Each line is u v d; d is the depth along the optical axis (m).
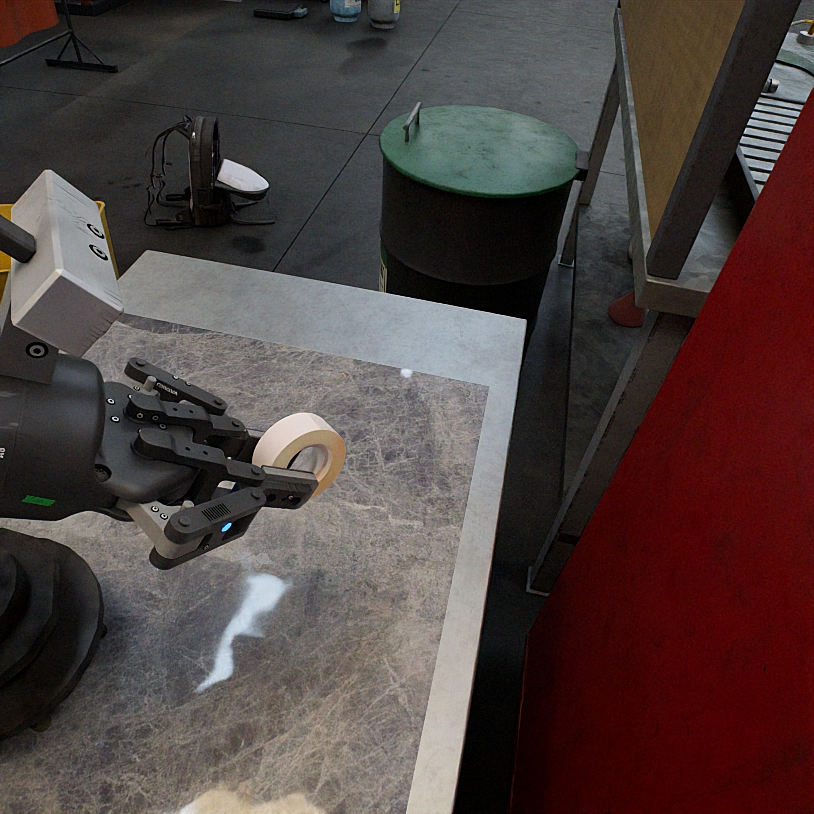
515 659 1.299
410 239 1.394
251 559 0.478
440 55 4.042
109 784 0.365
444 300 1.460
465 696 0.416
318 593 0.462
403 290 1.513
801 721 0.296
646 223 0.841
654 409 0.670
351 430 0.575
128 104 3.216
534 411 1.809
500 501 0.531
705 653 0.420
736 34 0.563
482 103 3.475
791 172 0.437
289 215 2.494
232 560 0.476
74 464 0.236
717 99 0.590
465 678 0.425
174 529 0.246
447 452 0.564
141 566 0.467
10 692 0.354
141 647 0.425
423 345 0.665
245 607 0.450
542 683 0.949
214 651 0.426
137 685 0.407
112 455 0.259
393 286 1.543
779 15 0.525
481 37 4.395
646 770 0.473
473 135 1.403
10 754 0.371
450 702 0.413
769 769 0.312
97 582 0.411
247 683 0.413
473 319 0.702
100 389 0.250
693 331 0.591
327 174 2.760
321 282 0.734
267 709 0.402
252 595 0.457
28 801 0.354
